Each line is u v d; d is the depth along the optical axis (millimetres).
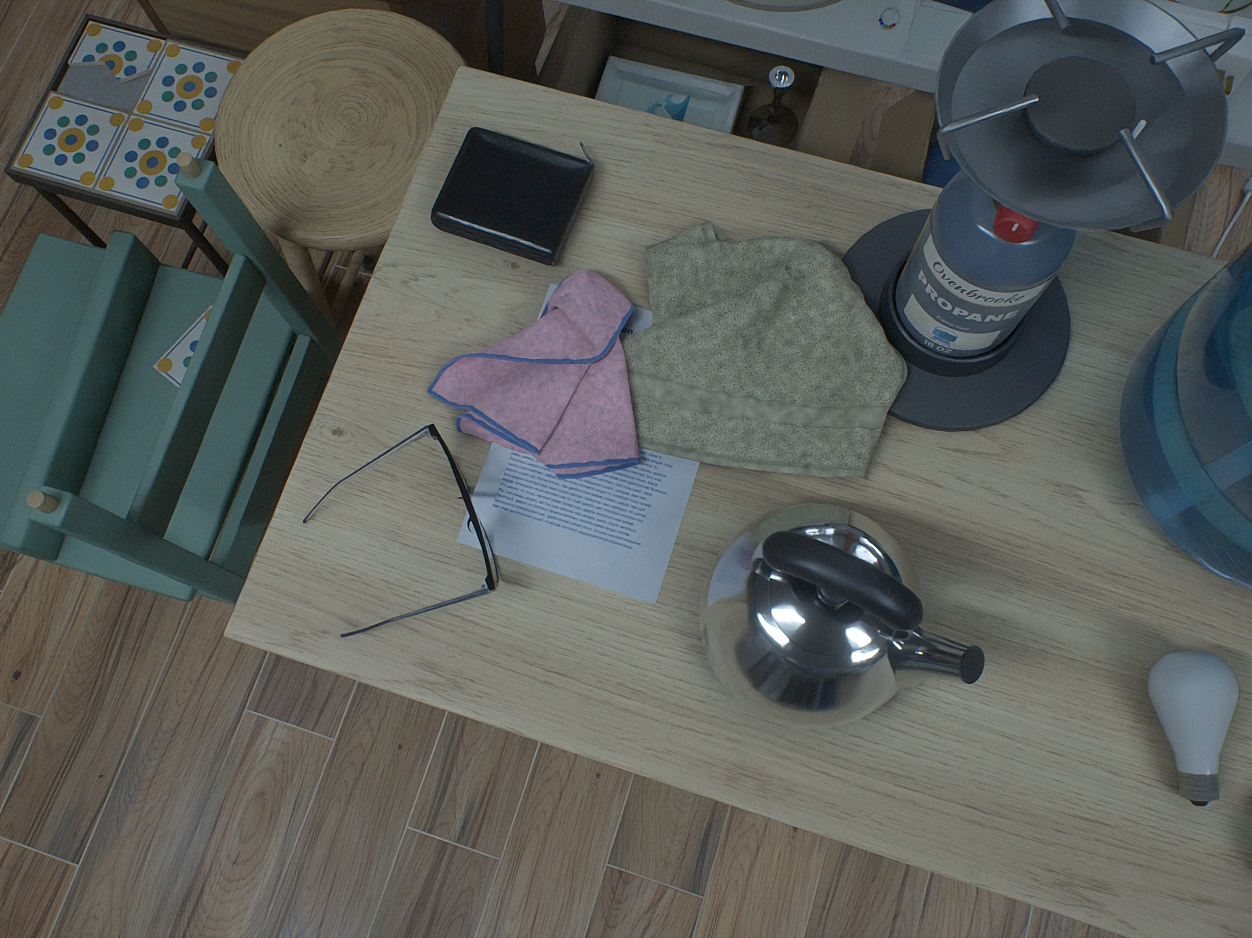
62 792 1662
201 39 1540
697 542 852
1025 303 764
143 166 1311
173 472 1124
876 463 864
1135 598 827
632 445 862
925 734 806
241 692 1693
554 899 1593
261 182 1231
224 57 1349
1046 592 831
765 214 928
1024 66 636
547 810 1627
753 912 1577
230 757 1667
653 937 1573
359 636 842
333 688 1689
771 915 1575
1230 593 825
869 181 933
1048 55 637
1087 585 831
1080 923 1556
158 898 1615
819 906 1576
